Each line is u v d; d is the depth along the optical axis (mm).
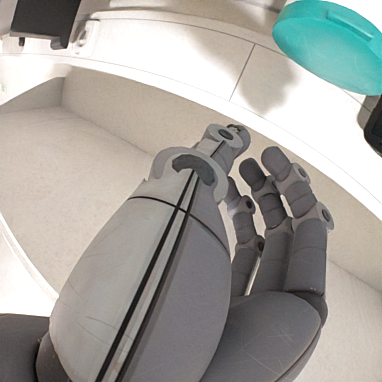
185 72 224
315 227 63
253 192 113
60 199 183
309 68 128
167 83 240
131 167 302
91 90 376
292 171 84
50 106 410
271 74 181
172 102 312
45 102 386
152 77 245
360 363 95
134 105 345
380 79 61
